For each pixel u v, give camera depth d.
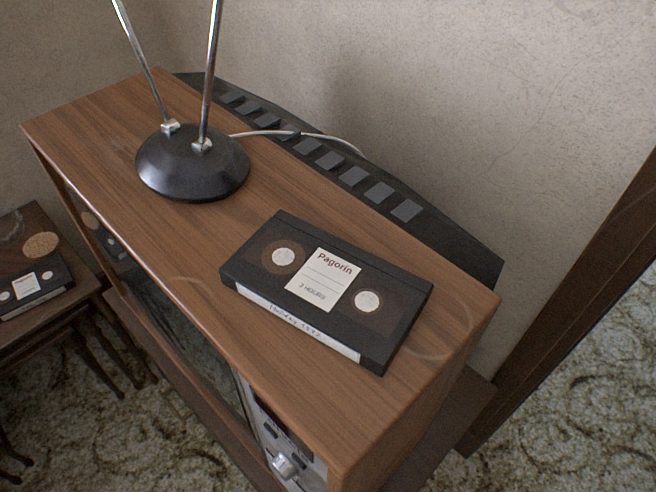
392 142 0.839
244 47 1.013
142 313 0.851
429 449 0.803
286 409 0.378
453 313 0.442
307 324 0.408
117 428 1.357
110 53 1.162
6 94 1.036
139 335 0.943
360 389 0.391
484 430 1.157
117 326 1.163
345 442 0.362
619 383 1.470
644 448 1.333
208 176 0.523
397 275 0.440
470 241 0.541
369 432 0.367
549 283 0.750
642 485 1.265
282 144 0.637
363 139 0.894
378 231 0.510
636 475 1.283
